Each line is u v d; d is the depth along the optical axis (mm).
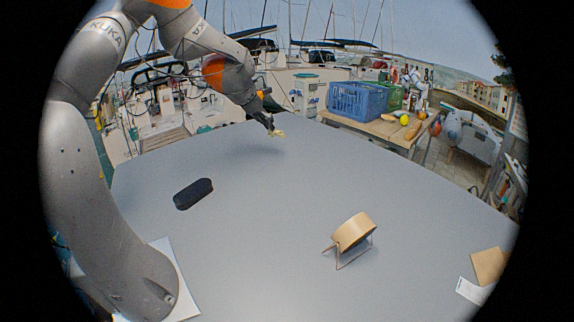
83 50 117
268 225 520
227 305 306
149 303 218
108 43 157
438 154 2561
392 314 253
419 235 433
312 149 915
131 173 736
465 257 305
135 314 187
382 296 302
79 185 120
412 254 383
